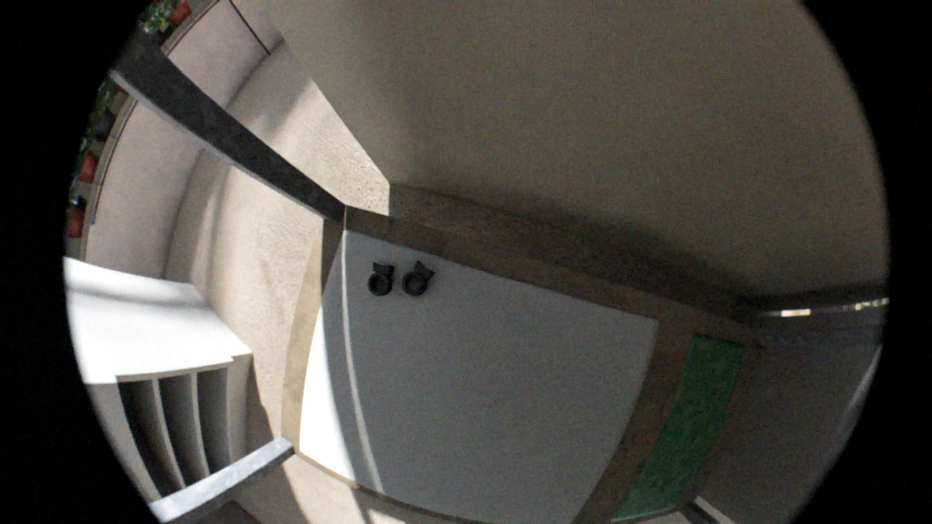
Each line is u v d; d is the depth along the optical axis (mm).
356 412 369
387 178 658
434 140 412
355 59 237
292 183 283
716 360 368
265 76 845
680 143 220
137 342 175
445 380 381
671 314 392
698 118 173
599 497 327
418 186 659
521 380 379
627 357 381
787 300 411
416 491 339
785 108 77
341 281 409
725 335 378
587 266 651
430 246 419
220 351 479
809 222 149
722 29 70
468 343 391
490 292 404
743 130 143
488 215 677
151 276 551
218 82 662
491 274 409
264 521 432
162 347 263
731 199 250
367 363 385
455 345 390
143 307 272
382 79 275
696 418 346
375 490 337
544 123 294
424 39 200
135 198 366
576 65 189
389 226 426
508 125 321
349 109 358
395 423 366
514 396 375
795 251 224
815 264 193
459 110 316
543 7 137
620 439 352
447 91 281
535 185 471
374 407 371
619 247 635
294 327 396
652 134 232
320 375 380
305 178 306
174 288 507
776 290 405
